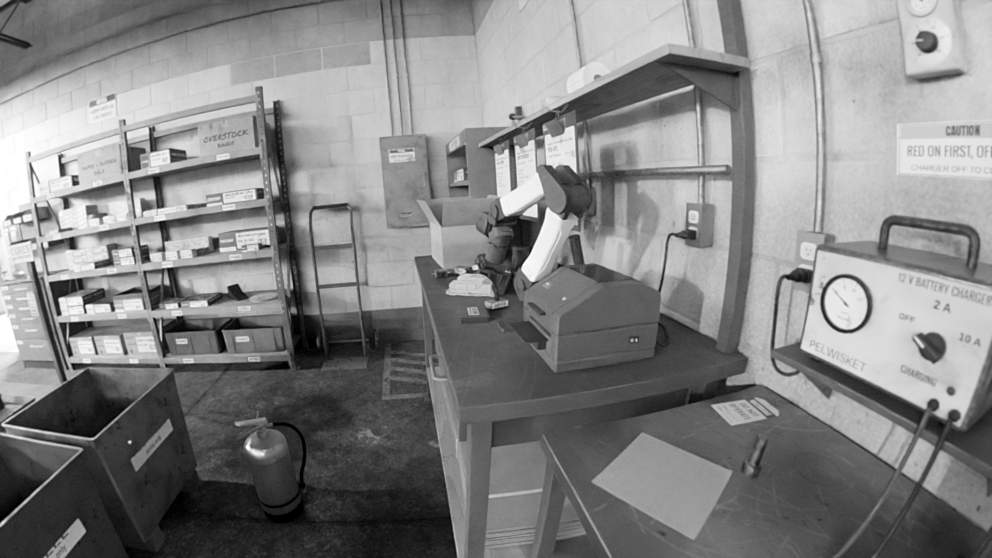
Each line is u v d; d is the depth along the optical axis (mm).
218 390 2576
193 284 3196
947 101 169
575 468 489
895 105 248
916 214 246
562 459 514
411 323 3227
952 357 142
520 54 1818
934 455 140
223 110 2850
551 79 1507
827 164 392
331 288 3172
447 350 875
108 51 2704
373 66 2758
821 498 283
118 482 1056
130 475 1127
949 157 183
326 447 1893
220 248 2852
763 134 524
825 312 306
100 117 2845
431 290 1415
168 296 3225
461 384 711
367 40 2708
